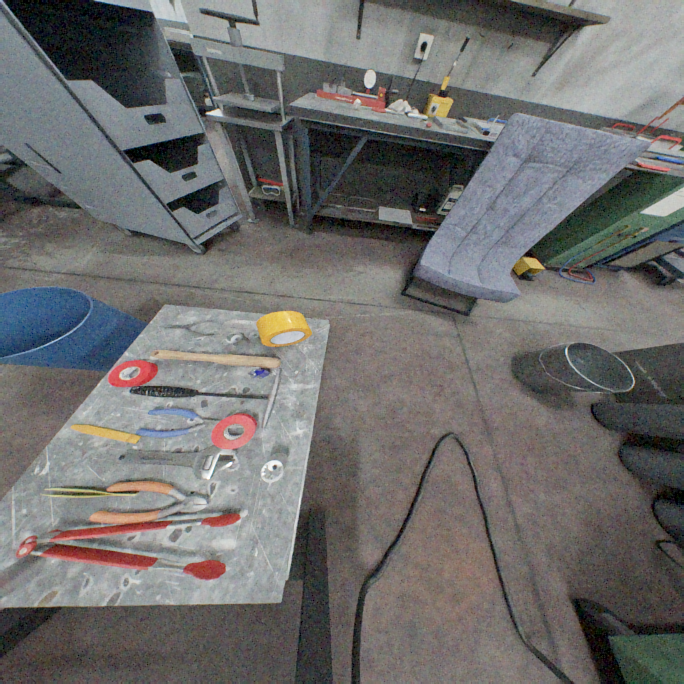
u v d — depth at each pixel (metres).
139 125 0.816
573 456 0.935
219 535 0.274
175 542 0.266
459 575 0.671
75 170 0.929
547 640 0.614
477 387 1.083
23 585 0.233
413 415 0.957
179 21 2.605
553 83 1.168
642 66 1.092
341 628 0.582
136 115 0.796
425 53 1.077
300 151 1.575
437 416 0.967
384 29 1.033
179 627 0.551
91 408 0.341
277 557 0.269
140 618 0.552
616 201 1.416
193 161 1.211
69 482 0.287
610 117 1.287
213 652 0.535
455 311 1.393
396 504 0.758
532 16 0.973
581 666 0.593
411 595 0.633
